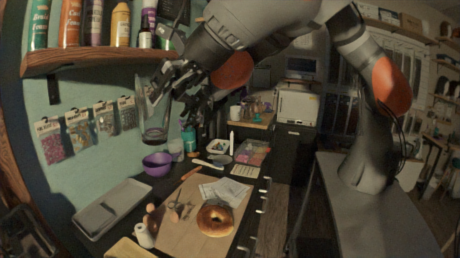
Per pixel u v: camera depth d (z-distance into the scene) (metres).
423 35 1.018
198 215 0.409
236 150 0.851
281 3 0.178
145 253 0.299
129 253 0.291
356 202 0.454
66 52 0.188
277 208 1.581
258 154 0.784
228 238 0.370
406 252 0.216
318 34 1.695
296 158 1.759
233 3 0.188
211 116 1.009
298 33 0.247
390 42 1.298
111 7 0.390
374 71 0.400
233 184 0.583
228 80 0.554
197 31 0.237
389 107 0.402
